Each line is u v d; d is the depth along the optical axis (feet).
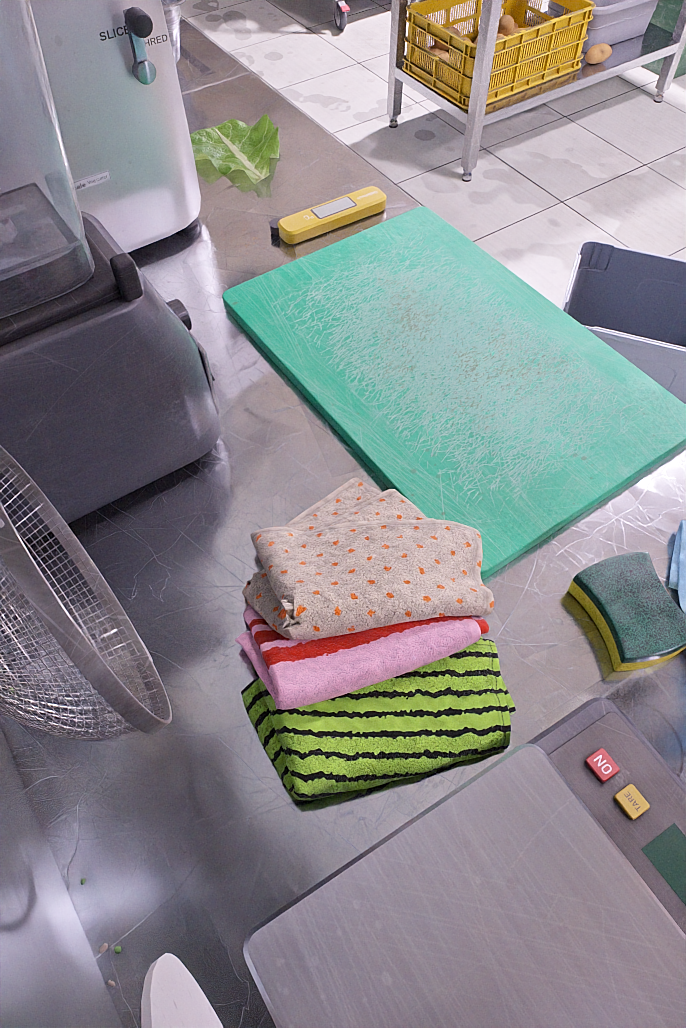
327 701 1.747
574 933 1.273
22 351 1.710
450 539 1.954
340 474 2.262
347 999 1.221
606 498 2.202
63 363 1.768
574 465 2.213
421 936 1.272
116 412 1.919
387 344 2.519
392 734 1.711
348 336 2.545
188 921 1.573
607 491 2.161
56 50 2.202
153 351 1.881
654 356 4.312
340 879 1.325
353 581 1.812
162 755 1.776
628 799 1.554
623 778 1.591
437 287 2.689
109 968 1.525
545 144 8.541
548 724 1.812
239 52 9.938
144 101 2.456
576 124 8.793
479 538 1.997
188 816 1.696
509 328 2.562
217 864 1.637
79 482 2.014
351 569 1.852
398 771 1.688
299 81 9.455
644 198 7.907
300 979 1.238
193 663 1.911
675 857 1.499
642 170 8.218
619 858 1.340
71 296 1.755
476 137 7.681
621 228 7.603
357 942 1.268
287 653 1.756
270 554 1.930
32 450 1.846
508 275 2.727
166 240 2.946
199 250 2.907
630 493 2.212
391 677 1.756
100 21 2.217
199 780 1.742
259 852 1.651
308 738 1.678
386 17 10.525
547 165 8.287
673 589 2.024
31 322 1.711
